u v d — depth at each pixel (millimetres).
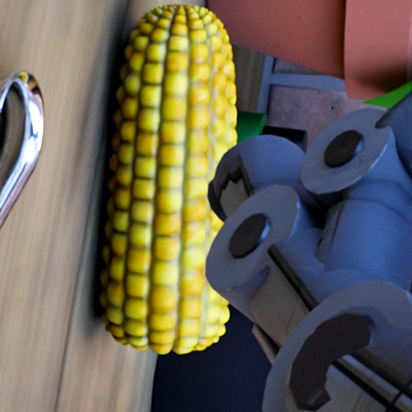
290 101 669
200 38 362
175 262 369
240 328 491
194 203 366
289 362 121
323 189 142
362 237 133
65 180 346
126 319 376
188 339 376
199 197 368
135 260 368
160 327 371
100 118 373
